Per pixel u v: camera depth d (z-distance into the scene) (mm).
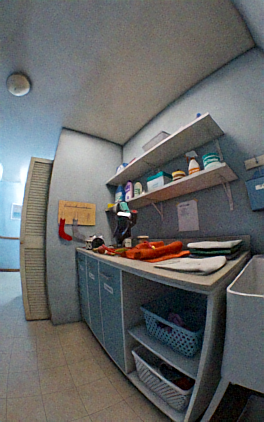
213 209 890
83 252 1170
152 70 901
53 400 290
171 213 1208
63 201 1441
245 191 709
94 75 923
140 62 824
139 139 1723
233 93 717
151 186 1146
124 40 624
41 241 1360
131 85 1067
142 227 1523
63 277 1303
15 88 759
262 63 463
